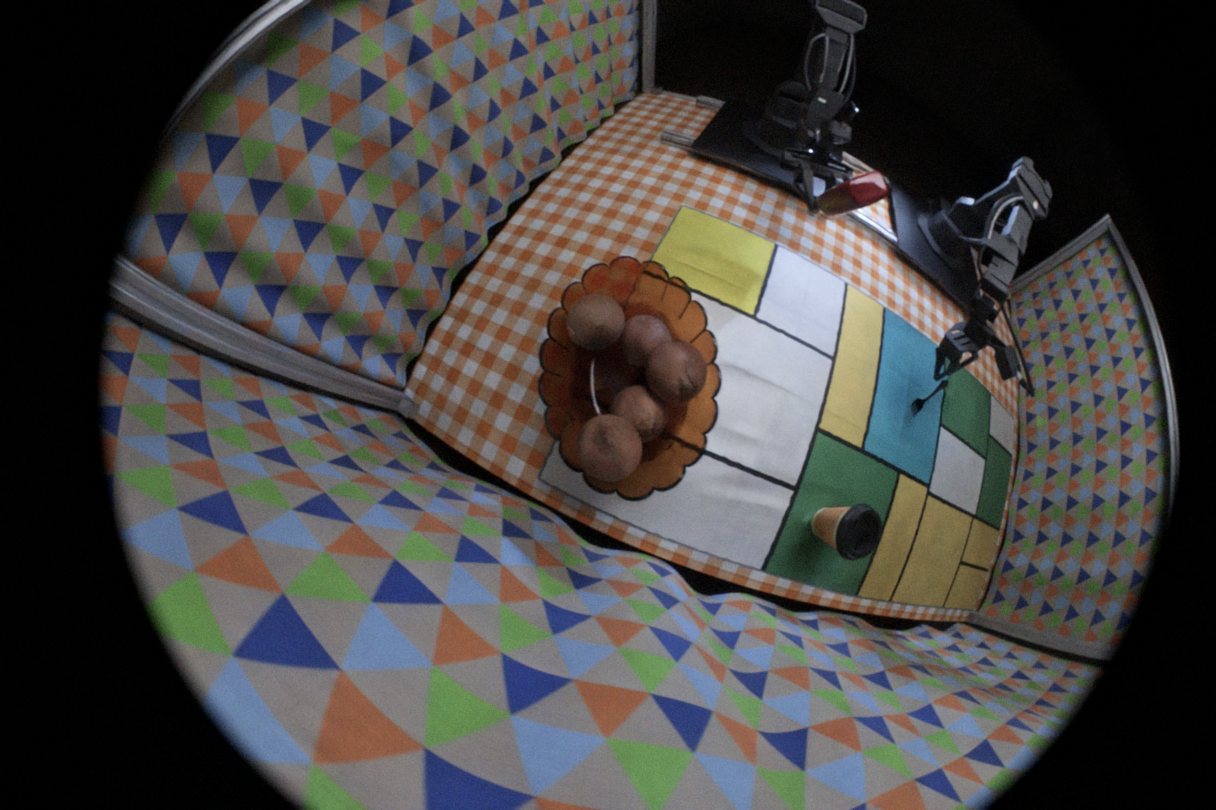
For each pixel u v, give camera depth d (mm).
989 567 366
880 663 198
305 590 63
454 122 302
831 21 193
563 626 186
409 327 445
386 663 67
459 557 189
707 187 575
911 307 520
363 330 345
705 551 416
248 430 114
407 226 354
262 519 70
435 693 71
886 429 457
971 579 366
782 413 464
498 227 1560
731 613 333
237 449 89
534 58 325
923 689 119
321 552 93
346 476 194
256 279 143
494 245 537
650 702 114
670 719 102
